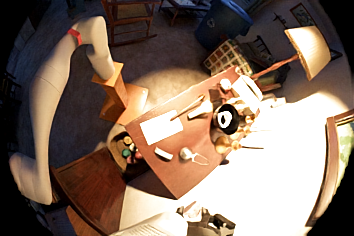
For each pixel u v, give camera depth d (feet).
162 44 4.553
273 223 0.285
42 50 2.013
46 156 0.265
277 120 1.593
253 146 1.545
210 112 1.760
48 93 0.319
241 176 1.155
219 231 0.250
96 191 1.191
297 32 0.763
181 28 5.194
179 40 4.933
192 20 5.722
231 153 1.805
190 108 1.651
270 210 0.441
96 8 3.607
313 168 0.351
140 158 3.199
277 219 0.291
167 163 1.388
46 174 0.207
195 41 5.292
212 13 3.577
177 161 1.438
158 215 0.175
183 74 4.593
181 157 1.467
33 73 1.767
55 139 2.284
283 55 4.317
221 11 3.133
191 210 0.507
